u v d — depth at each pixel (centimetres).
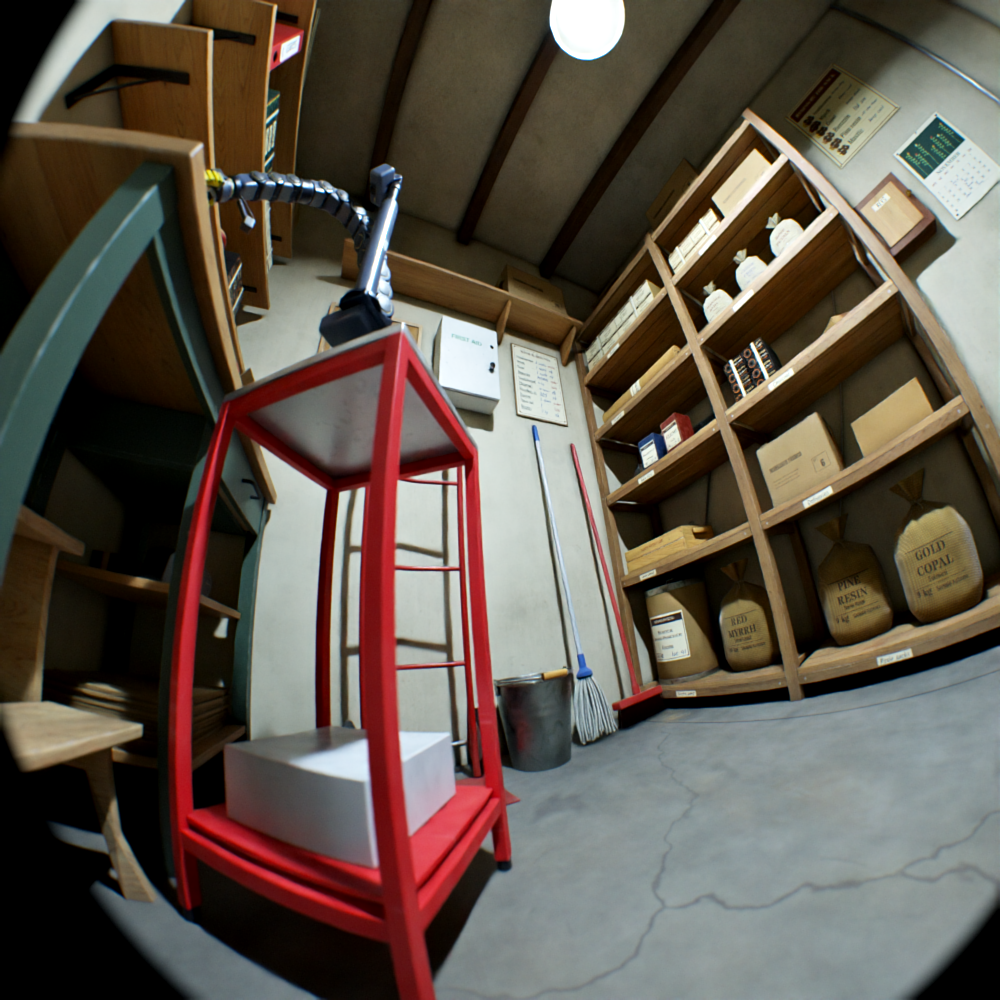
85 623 42.4
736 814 46.0
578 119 179.2
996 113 53.5
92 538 48.7
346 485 80.4
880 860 20.5
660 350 211.1
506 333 212.5
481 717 55.9
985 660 42.4
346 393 57.1
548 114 175.0
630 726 119.7
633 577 166.4
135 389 47.8
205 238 33.9
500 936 28.1
